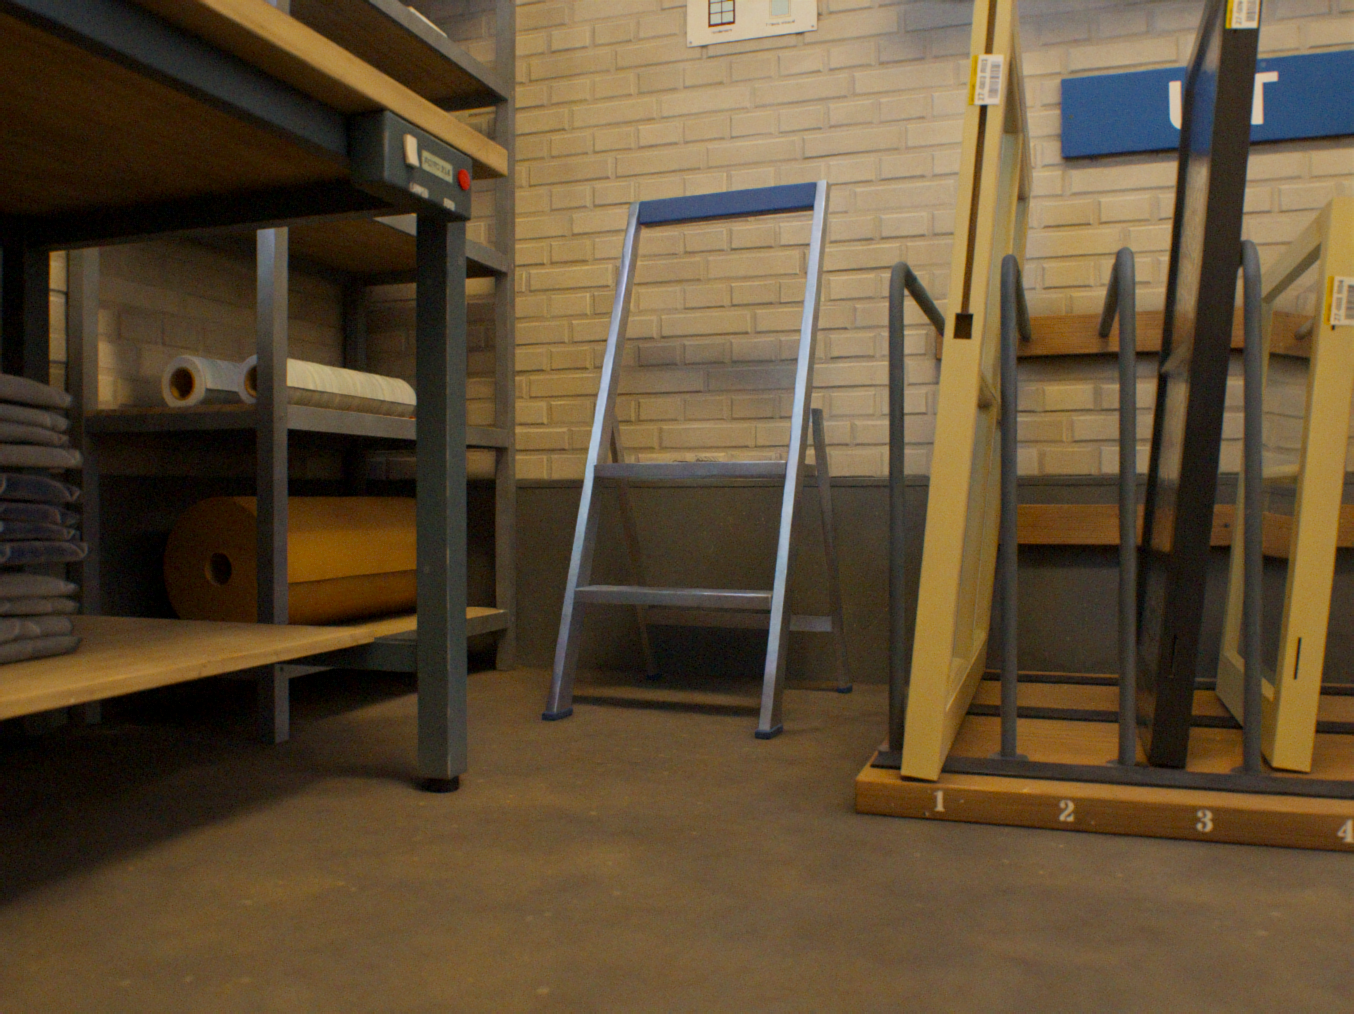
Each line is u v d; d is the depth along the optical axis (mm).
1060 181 2263
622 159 2572
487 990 895
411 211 1406
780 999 879
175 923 1032
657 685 2368
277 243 1804
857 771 1618
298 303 2556
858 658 2400
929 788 1370
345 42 2301
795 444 2001
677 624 2350
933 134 2345
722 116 2497
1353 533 2066
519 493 2659
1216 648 2172
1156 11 2202
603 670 2575
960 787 1358
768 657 1885
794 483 1976
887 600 2380
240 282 2375
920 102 2353
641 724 1960
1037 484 2278
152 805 1432
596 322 2595
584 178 2603
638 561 2356
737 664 2487
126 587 2077
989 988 895
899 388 1530
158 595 2153
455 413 1507
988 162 1344
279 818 1378
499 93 2527
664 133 2539
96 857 1220
